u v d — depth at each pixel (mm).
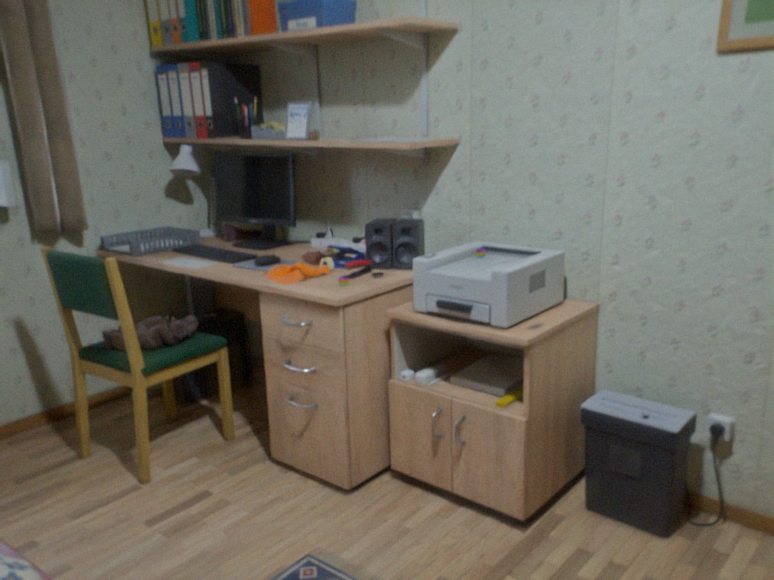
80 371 2795
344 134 3048
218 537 2307
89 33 3107
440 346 2697
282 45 2903
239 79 3191
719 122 2105
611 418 2250
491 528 2308
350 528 2327
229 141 3078
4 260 2976
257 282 2547
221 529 2349
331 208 3199
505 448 2235
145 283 3472
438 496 2500
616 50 2244
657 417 2204
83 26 3085
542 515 2376
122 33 3216
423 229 2735
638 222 2315
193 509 2472
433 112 2728
